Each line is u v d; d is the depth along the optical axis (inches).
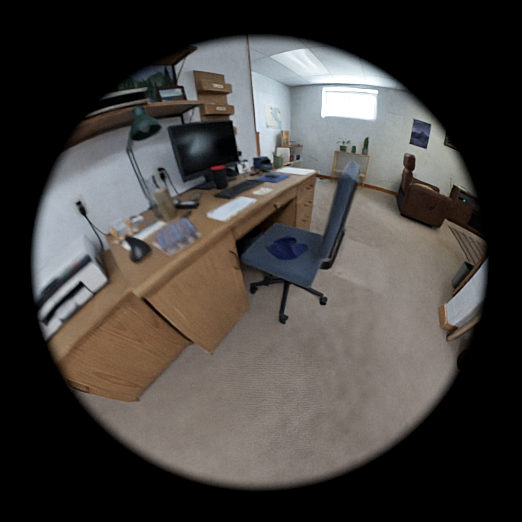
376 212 84.07
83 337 13.12
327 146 120.79
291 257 33.64
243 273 54.59
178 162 29.05
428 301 37.26
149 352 24.66
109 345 17.27
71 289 15.30
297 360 32.67
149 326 23.49
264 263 33.25
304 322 39.67
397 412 19.14
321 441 19.09
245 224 26.96
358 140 101.62
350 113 95.10
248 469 15.96
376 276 48.20
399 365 26.80
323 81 77.50
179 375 30.80
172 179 35.70
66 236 19.04
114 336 17.91
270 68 61.64
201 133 29.81
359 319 38.04
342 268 52.53
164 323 26.37
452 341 25.48
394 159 92.82
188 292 21.30
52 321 11.35
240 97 38.53
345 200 17.06
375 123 83.96
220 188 34.73
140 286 14.35
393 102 63.61
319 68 56.58
